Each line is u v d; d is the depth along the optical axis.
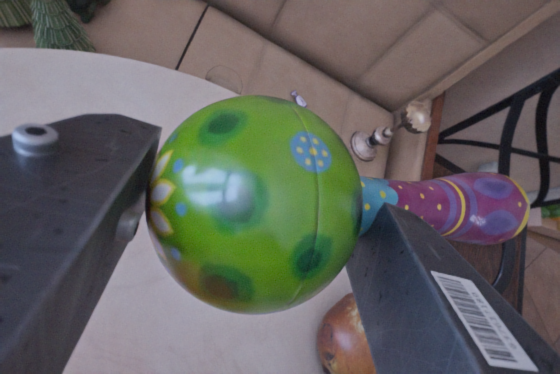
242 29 0.719
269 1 0.674
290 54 0.762
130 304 0.277
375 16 0.647
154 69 0.325
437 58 0.697
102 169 0.053
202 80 0.345
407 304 0.069
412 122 0.661
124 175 0.054
